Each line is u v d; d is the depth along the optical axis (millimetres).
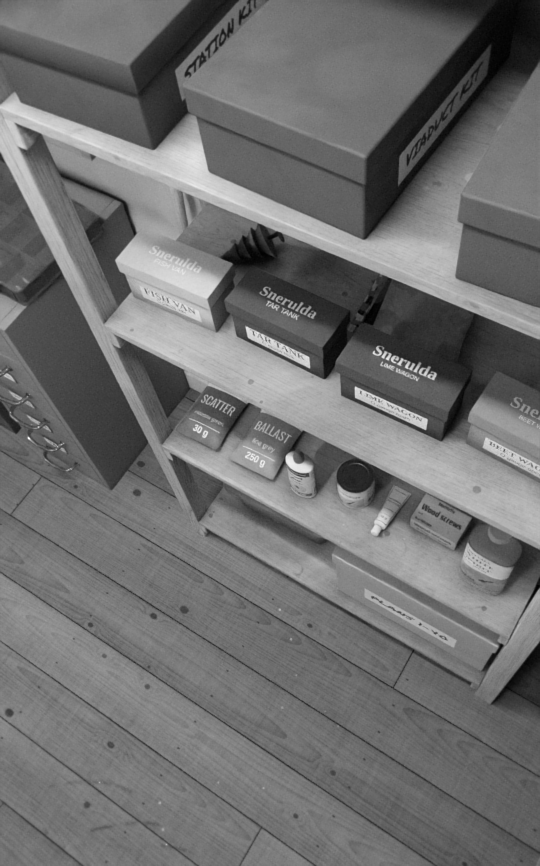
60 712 2033
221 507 2136
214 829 1871
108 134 916
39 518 2304
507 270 723
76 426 2015
